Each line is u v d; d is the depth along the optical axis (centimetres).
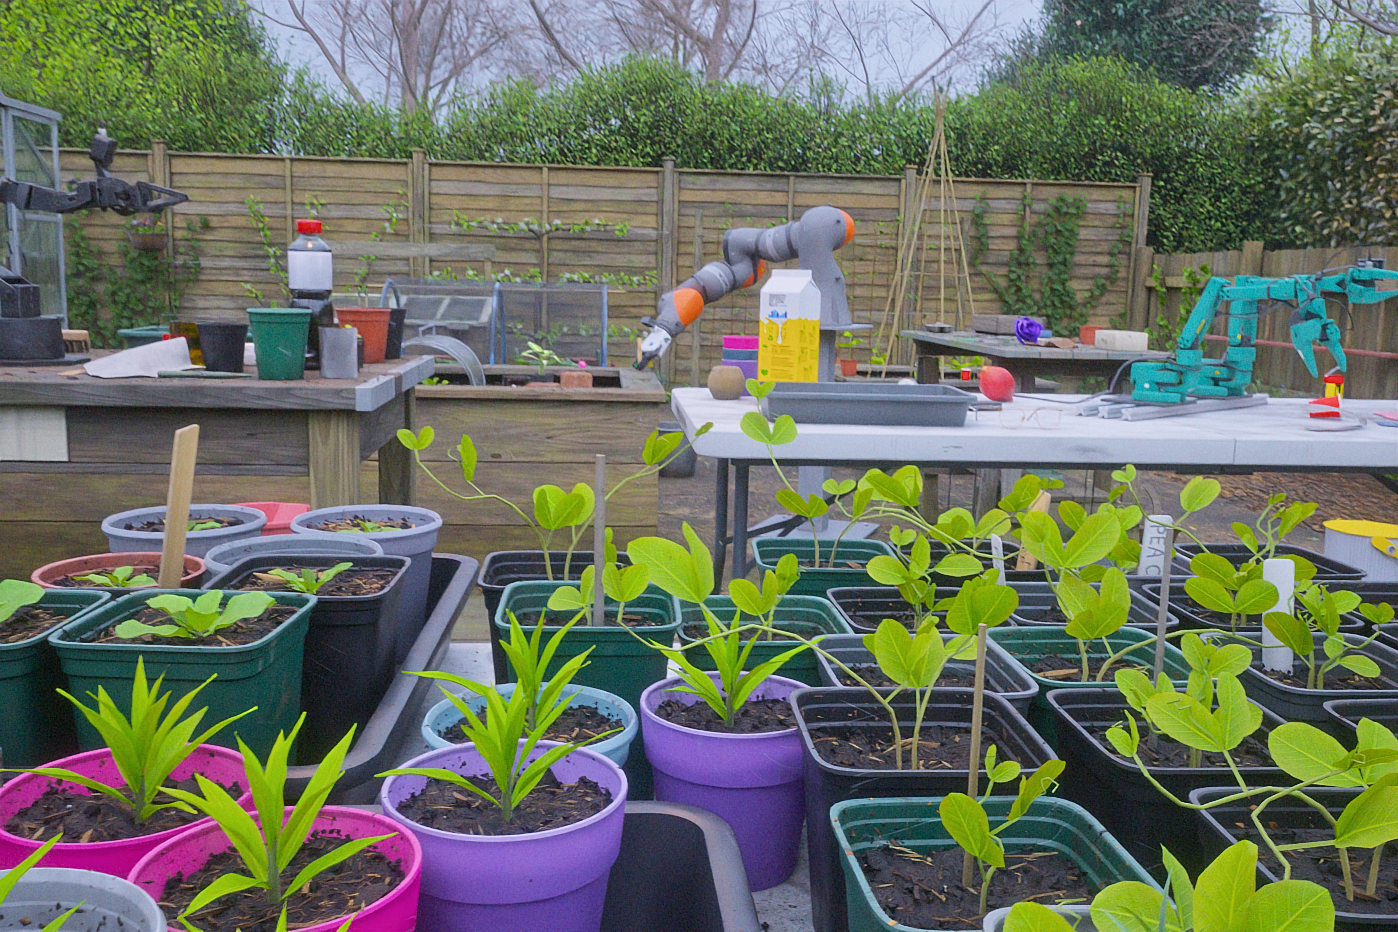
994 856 35.1
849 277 977.6
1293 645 55.3
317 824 39.1
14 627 51.5
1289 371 784.2
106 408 196.3
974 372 705.2
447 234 947.6
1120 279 996.2
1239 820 40.8
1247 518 537.9
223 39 2154.6
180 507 58.1
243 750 35.0
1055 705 48.5
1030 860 39.8
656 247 961.7
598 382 477.6
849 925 38.9
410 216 941.0
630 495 388.8
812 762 43.4
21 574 377.1
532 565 71.1
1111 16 1923.5
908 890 37.7
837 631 61.6
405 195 940.6
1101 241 990.2
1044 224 983.4
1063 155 1062.4
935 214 975.7
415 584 76.3
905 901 37.1
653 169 950.0
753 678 52.7
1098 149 1062.4
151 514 78.9
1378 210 901.0
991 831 36.8
